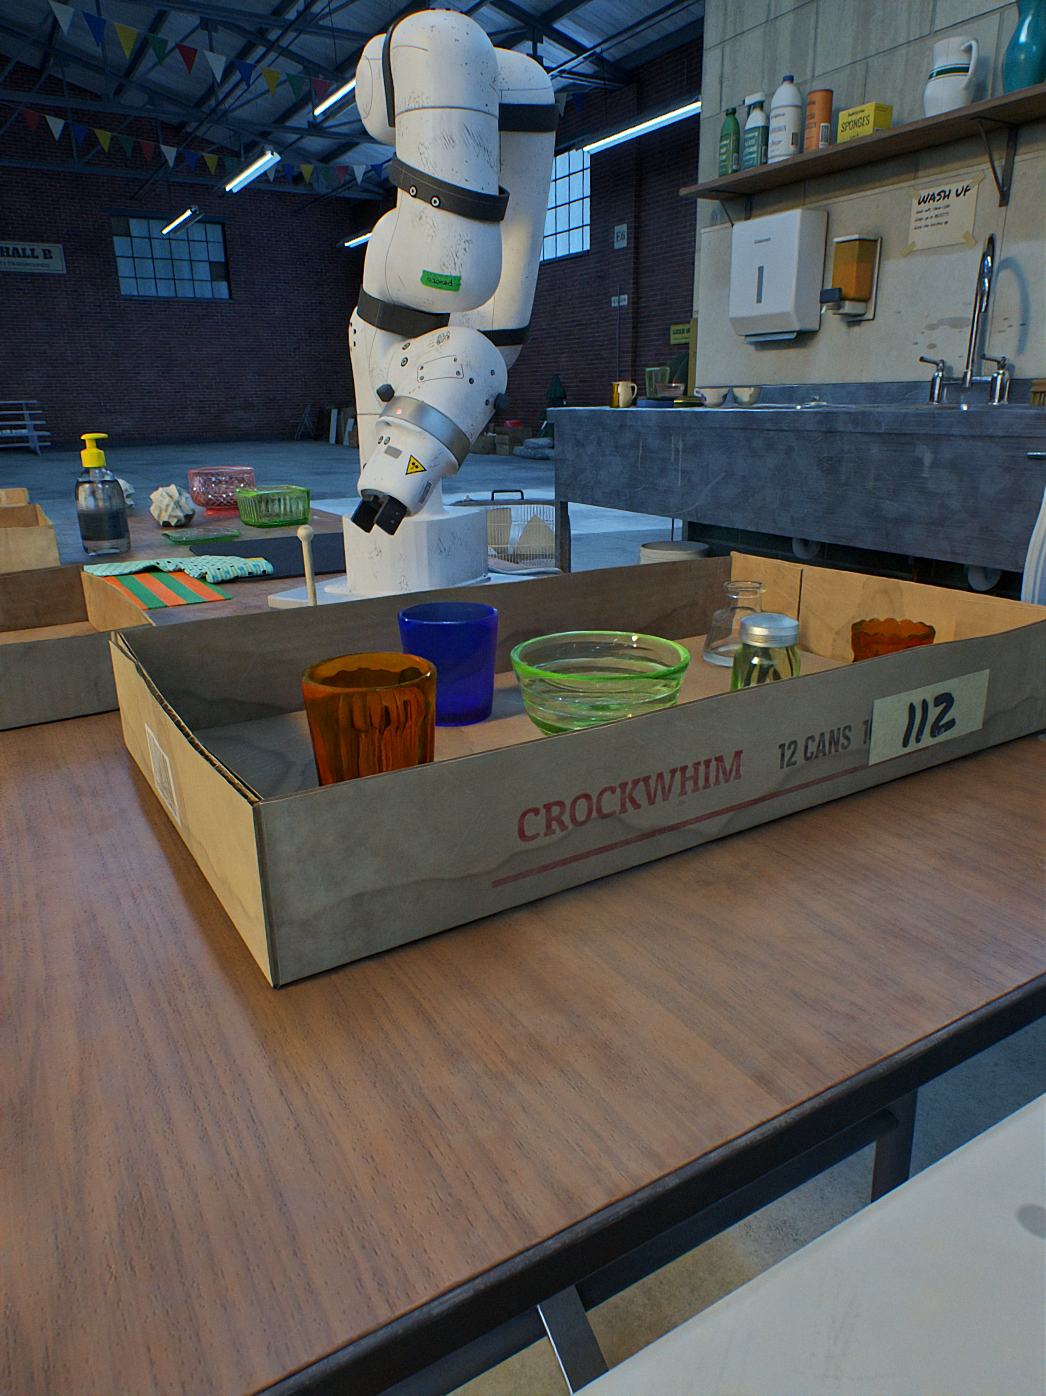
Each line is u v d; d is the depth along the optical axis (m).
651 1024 0.316
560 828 0.389
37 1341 0.213
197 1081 0.293
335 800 0.330
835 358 2.890
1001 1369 0.203
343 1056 0.303
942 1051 0.311
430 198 0.695
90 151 18.983
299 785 0.506
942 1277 0.224
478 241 0.712
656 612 0.771
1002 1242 0.233
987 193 2.396
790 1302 0.219
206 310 20.868
